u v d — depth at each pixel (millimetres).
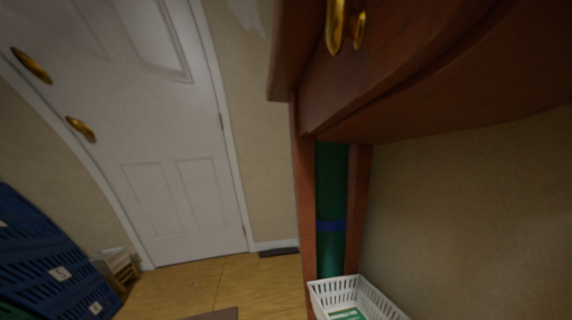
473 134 254
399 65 104
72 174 929
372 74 127
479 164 262
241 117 1078
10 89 777
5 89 776
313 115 253
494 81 103
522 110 133
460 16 76
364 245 683
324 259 721
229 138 1121
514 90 110
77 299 715
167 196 1198
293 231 1743
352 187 472
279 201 1531
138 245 1287
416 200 409
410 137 262
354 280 672
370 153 419
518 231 240
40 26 737
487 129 234
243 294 1109
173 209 1266
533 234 223
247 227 1554
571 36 83
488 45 81
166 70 843
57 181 927
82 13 735
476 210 291
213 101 973
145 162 1024
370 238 634
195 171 1177
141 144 965
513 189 230
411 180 405
